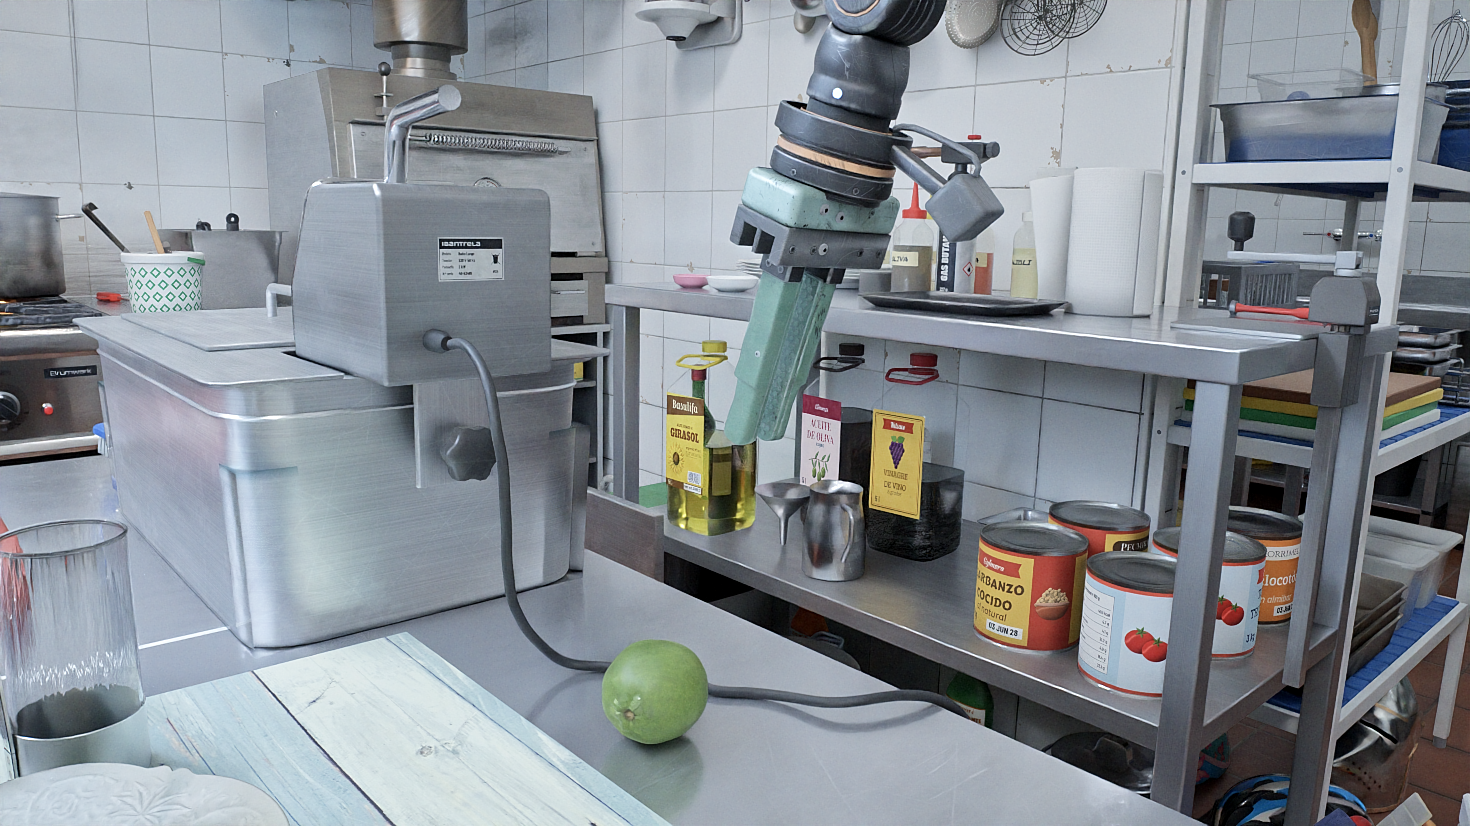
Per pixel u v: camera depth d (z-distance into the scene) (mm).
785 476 2582
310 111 2582
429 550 795
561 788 564
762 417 560
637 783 573
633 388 2018
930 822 541
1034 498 2042
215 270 2533
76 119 2858
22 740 519
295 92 2650
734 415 561
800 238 499
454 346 666
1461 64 4086
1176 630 1202
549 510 864
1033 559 1414
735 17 2535
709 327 2745
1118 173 1454
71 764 523
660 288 1882
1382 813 2016
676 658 606
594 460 3099
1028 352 1301
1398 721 2012
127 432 959
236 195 3175
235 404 695
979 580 1492
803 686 699
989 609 1467
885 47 485
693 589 2282
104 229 2263
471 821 531
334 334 735
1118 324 1368
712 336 2739
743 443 561
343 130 2488
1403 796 2055
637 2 2833
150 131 2988
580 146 2910
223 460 711
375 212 659
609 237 3049
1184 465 4464
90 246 2930
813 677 713
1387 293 1515
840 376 2405
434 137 2552
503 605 833
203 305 2532
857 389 2369
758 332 539
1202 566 1170
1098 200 1474
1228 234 1346
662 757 602
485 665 720
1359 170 1529
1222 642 1418
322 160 2553
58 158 2843
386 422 752
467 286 706
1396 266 1503
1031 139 1962
